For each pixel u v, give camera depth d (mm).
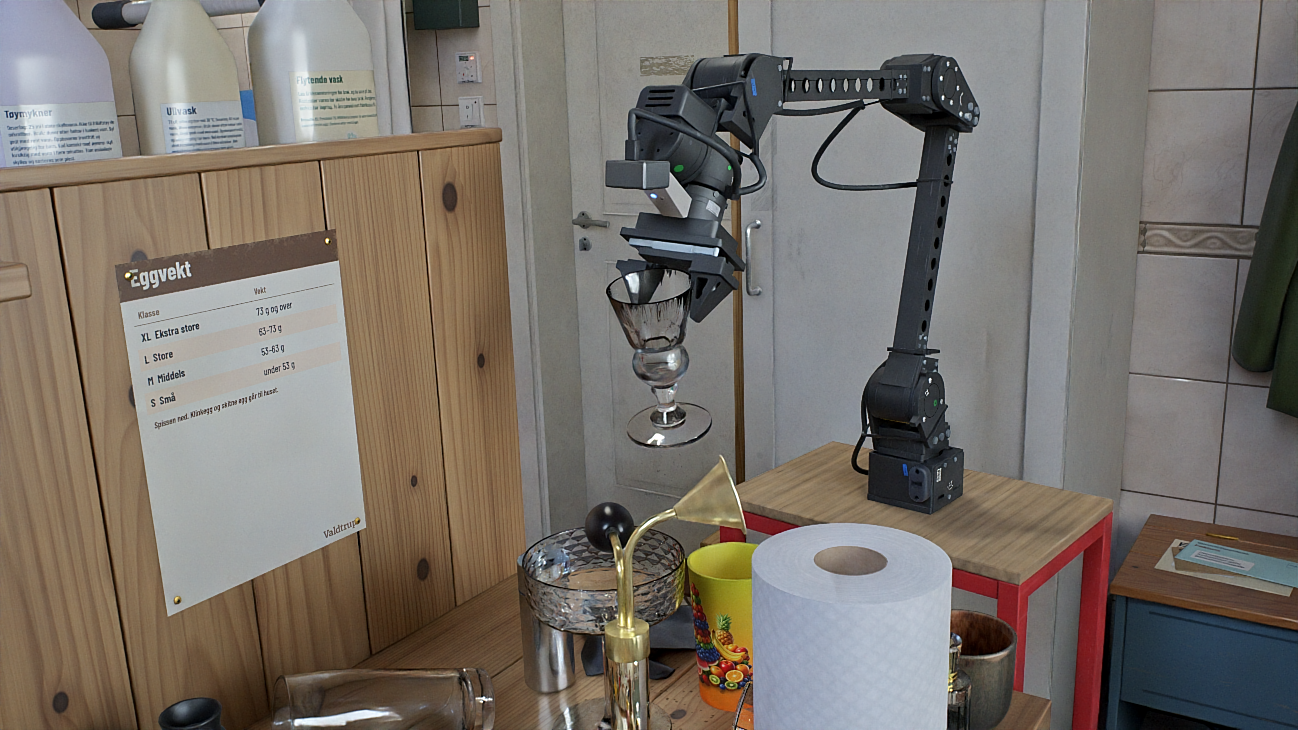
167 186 860
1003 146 1887
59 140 901
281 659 1001
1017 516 1466
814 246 2114
